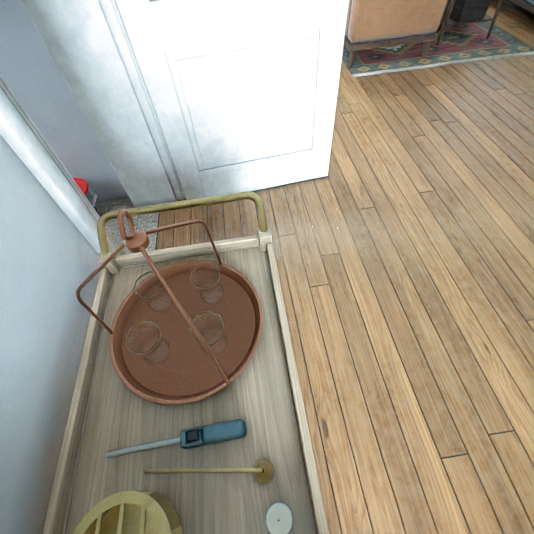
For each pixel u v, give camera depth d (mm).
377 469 1040
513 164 1903
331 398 1182
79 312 655
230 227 1745
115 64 1279
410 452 1062
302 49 1342
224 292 666
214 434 482
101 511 412
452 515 958
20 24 1223
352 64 2790
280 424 512
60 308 596
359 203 1791
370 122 2279
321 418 1144
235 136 1594
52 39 1184
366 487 1014
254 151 1689
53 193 613
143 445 484
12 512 426
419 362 1239
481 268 1479
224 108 1467
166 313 645
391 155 2033
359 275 1501
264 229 697
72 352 612
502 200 1731
